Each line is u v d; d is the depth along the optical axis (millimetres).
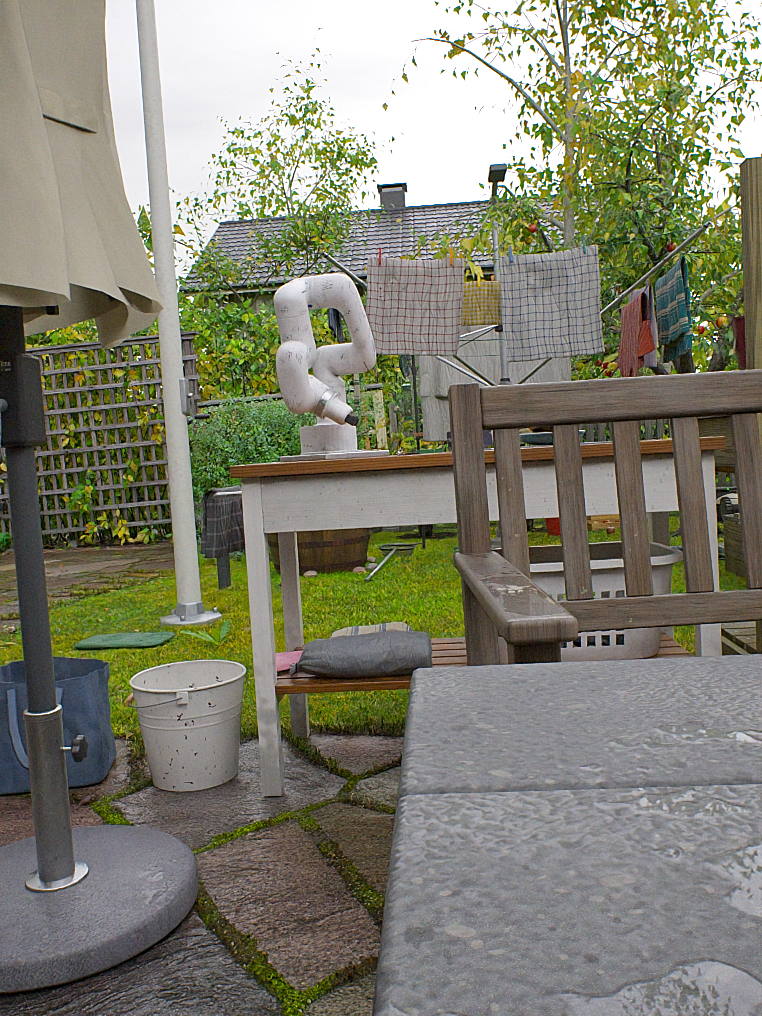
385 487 1993
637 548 1399
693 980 215
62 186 1377
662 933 236
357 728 2517
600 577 2042
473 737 402
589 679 487
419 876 275
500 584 1058
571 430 1419
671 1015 202
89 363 8881
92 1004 1304
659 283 4483
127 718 2729
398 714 2599
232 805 2026
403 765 376
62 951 1351
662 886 260
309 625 4021
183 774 2118
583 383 1418
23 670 2378
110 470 8812
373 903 1543
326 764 2232
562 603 1385
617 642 2124
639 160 6870
